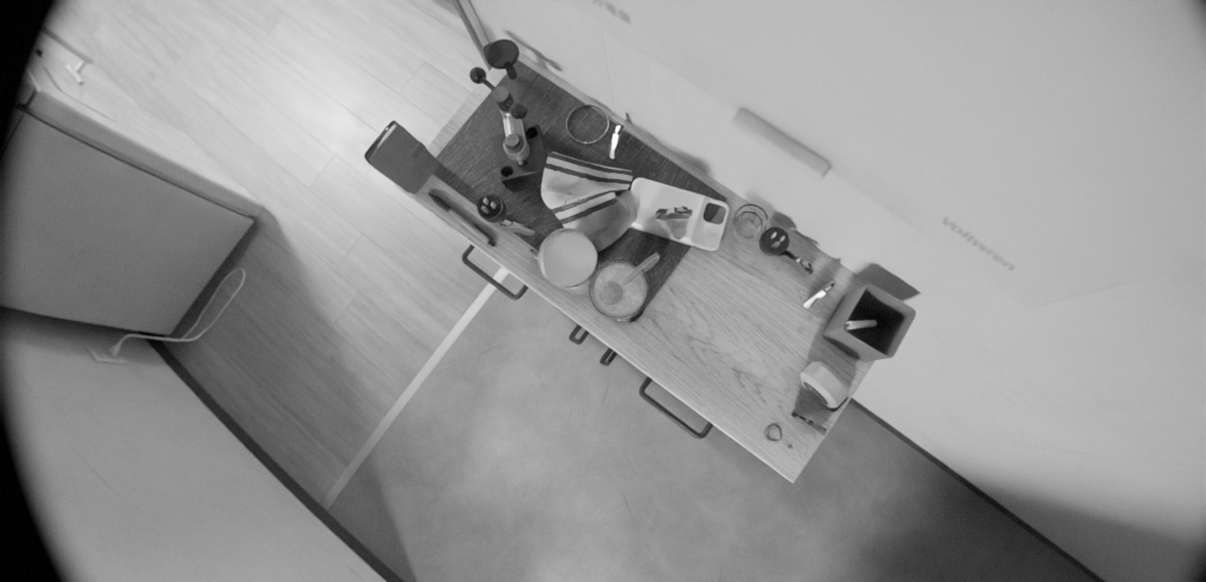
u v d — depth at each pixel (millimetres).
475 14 889
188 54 2015
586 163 858
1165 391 518
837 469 1615
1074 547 1359
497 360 1725
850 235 723
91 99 1271
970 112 270
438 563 1619
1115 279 294
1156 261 259
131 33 2063
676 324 817
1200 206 212
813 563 1569
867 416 1639
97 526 964
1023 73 228
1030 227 312
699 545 1595
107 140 1210
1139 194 235
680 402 1674
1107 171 238
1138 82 191
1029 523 1476
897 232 637
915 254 653
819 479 1612
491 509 1642
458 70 1923
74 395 1232
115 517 1028
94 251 1339
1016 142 265
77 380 1288
